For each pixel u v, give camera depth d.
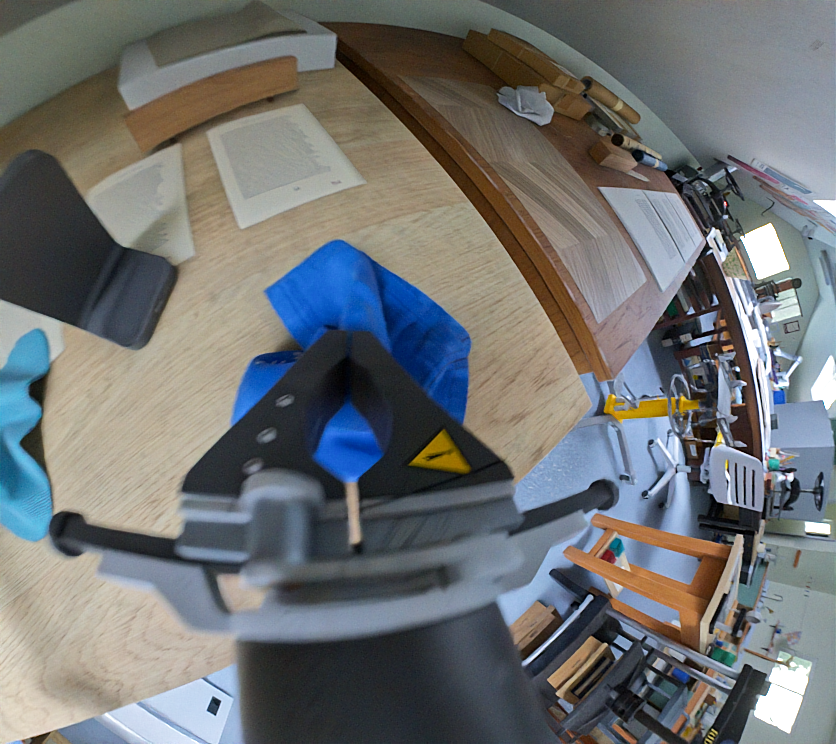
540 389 0.212
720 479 1.115
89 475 0.072
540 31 0.370
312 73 0.180
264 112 0.153
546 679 0.649
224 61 0.102
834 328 1.845
